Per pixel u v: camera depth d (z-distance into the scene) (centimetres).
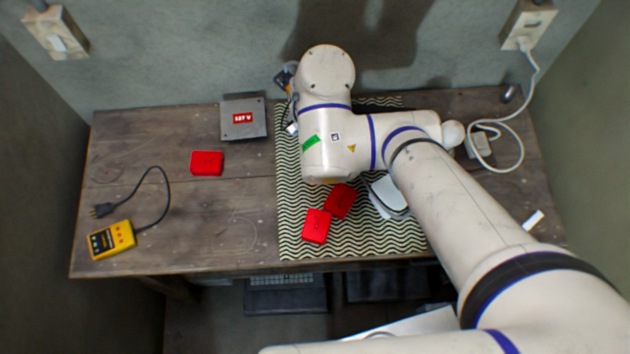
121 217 105.1
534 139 111.1
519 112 111.5
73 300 110.5
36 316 95.3
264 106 116.5
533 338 24.9
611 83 90.0
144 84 108.4
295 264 100.7
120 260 101.0
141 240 102.8
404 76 112.0
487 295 32.1
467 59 107.1
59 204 107.0
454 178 50.6
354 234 102.2
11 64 92.3
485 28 97.2
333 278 182.4
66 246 108.9
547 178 106.9
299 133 77.6
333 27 94.0
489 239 38.5
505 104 115.3
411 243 101.1
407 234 102.0
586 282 29.7
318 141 74.0
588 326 25.5
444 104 115.7
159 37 93.6
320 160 73.4
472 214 42.7
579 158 102.2
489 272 33.4
